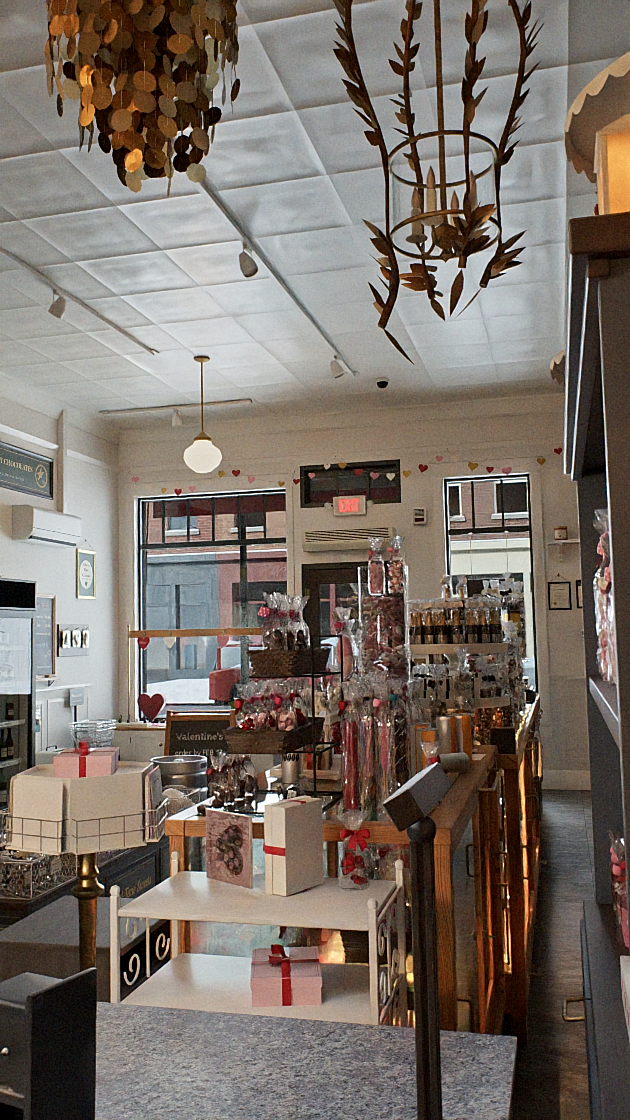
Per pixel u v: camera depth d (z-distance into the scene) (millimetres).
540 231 5288
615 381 827
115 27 1587
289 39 3533
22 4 3313
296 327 6821
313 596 9406
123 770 2277
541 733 8734
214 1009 1708
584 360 1085
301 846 1855
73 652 8927
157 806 2217
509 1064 1373
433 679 3594
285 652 2124
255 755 8831
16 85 3788
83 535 9249
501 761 3369
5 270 5659
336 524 9399
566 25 3482
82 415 9157
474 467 9021
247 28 3466
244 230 5186
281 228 5173
